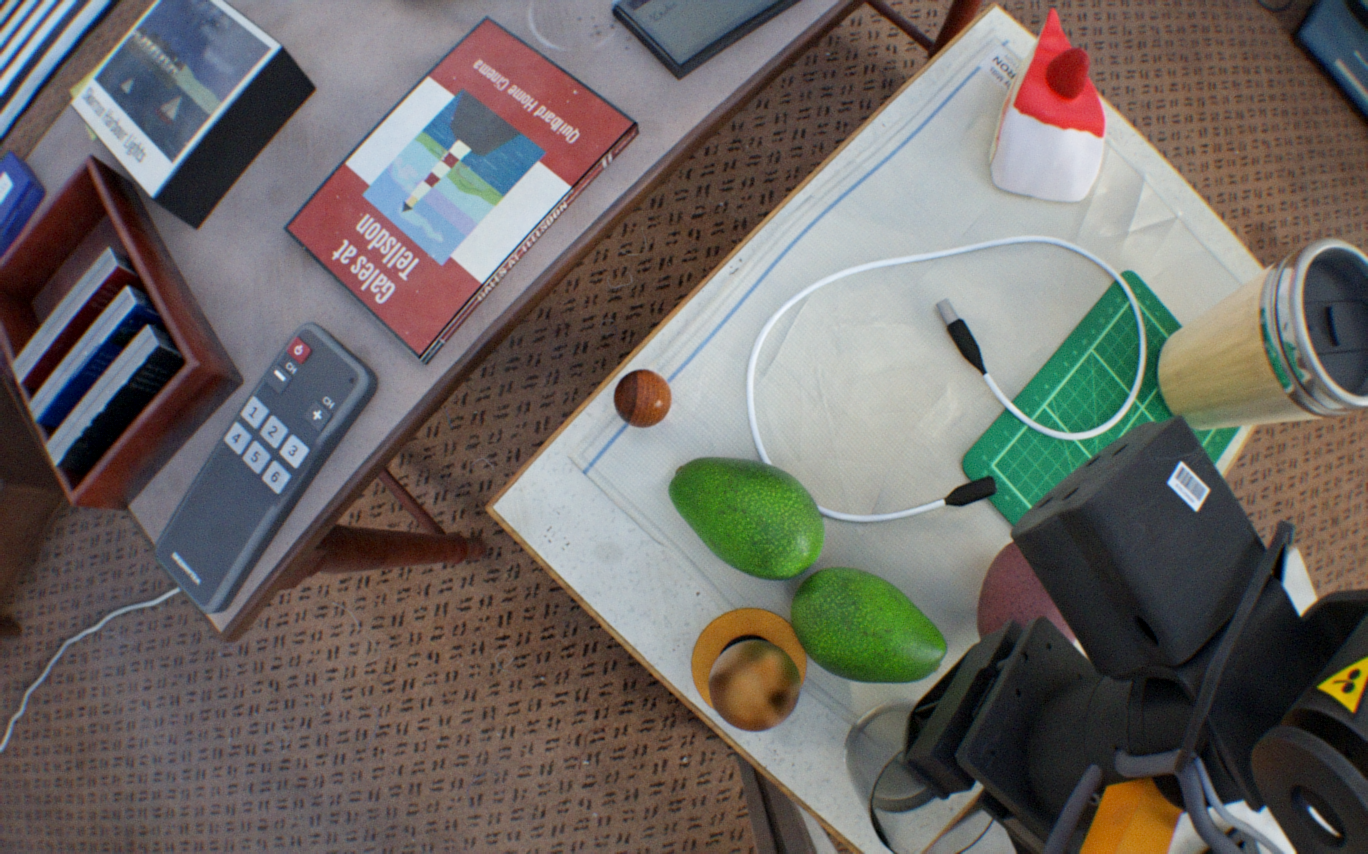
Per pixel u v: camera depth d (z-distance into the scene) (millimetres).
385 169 505
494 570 1204
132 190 509
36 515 1025
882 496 496
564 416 1229
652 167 520
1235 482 1219
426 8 534
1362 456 1224
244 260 513
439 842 1157
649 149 521
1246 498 1216
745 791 840
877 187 517
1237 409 418
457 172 505
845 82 1289
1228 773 216
